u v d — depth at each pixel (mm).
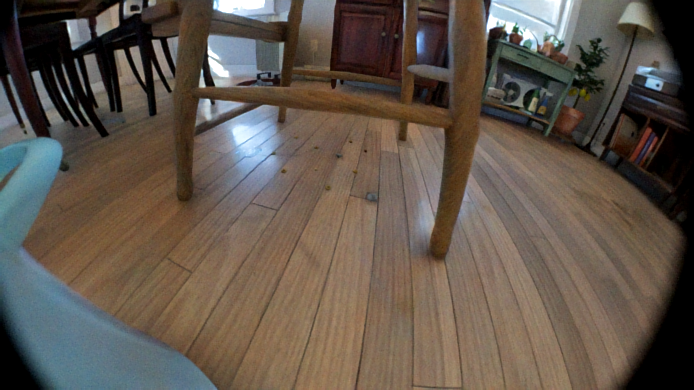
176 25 185
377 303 200
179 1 167
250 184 367
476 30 139
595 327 124
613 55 816
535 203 389
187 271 203
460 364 139
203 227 265
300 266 235
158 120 656
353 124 743
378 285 220
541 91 1218
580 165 744
